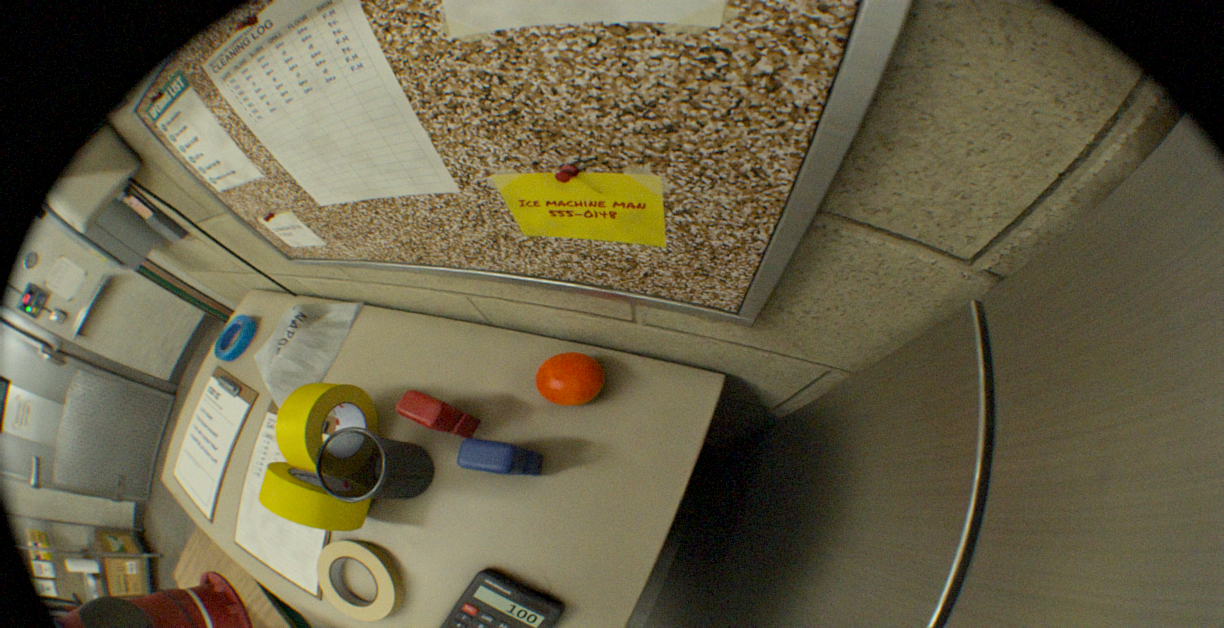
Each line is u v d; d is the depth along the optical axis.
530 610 0.312
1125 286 0.051
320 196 0.190
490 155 0.150
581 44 0.072
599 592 0.336
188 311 1.184
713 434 0.863
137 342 0.850
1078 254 0.071
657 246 0.216
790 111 0.094
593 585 0.339
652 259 0.232
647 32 0.064
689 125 0.115
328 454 0.295
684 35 0.064
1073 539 0.057
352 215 0.221
